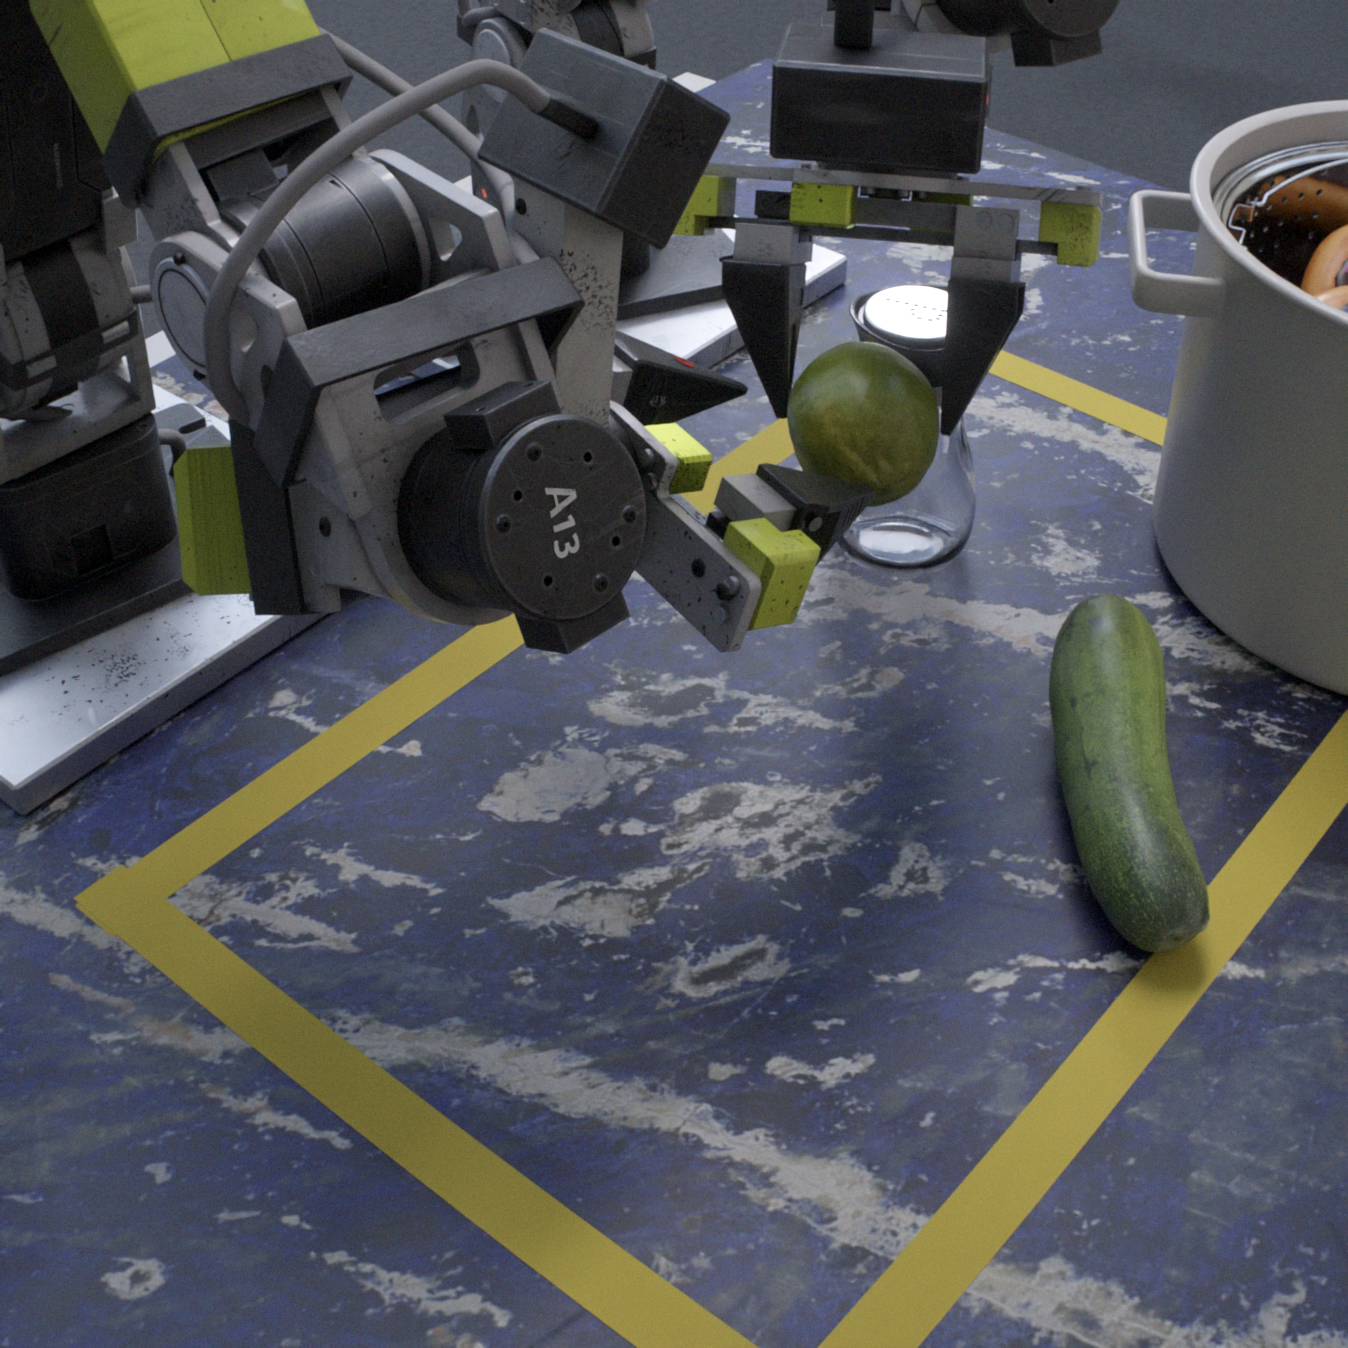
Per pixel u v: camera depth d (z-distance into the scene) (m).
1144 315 0.996
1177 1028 0.631
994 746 0.741
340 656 0.790
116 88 0.524
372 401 0.527
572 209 0.558
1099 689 0.700
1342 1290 0.549
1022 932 0.667
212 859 0.701
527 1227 0.577
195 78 0.526
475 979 0.655
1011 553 0.836
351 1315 0.554
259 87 0.535
